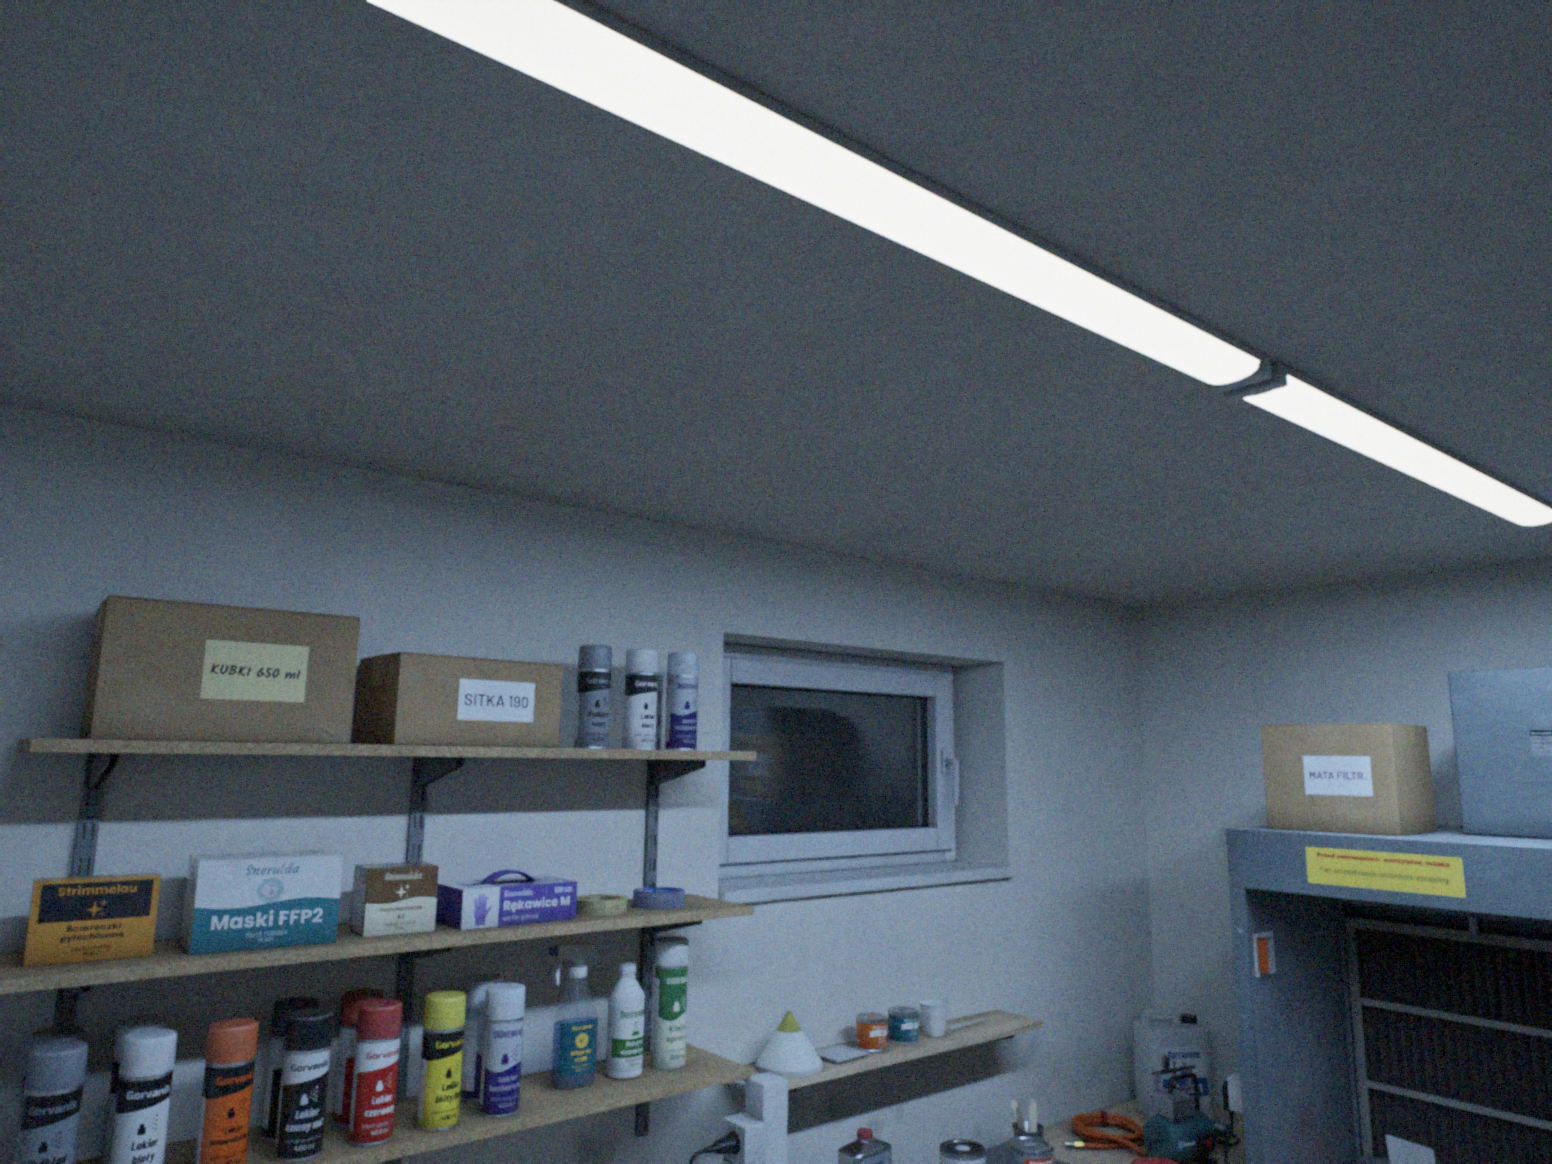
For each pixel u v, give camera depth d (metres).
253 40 0.759
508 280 1.138
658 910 1.961
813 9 0.721
